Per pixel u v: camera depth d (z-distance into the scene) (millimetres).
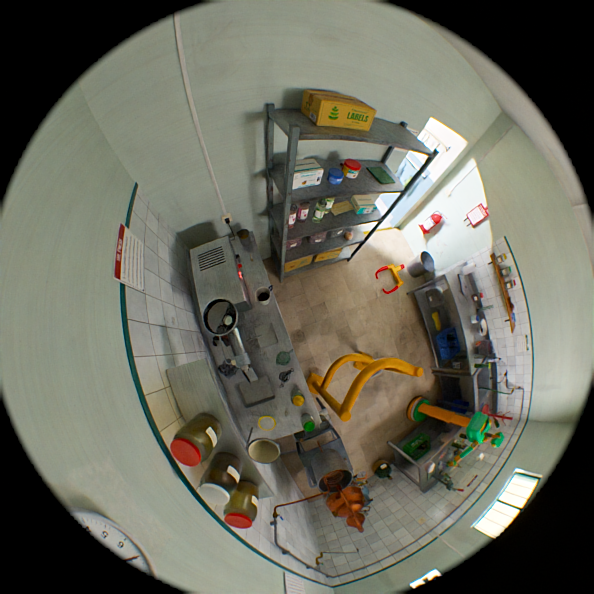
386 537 504
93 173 257
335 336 2215
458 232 1654
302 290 2309
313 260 2246
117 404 294
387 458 1835
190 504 276
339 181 962
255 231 1696
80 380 190
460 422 1105
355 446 1878
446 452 1125
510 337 1095
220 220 1335
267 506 700
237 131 656
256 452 822
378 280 2460
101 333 334
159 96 249
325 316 2261
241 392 1231
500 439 513
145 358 531
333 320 2260
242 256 1489
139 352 506
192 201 1007
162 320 763
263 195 1258
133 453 241
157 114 334
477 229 1336
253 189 1157
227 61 227
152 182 688
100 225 367
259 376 1224
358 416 1992
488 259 1306
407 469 1511
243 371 1086
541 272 542
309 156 1002
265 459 794
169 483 281
